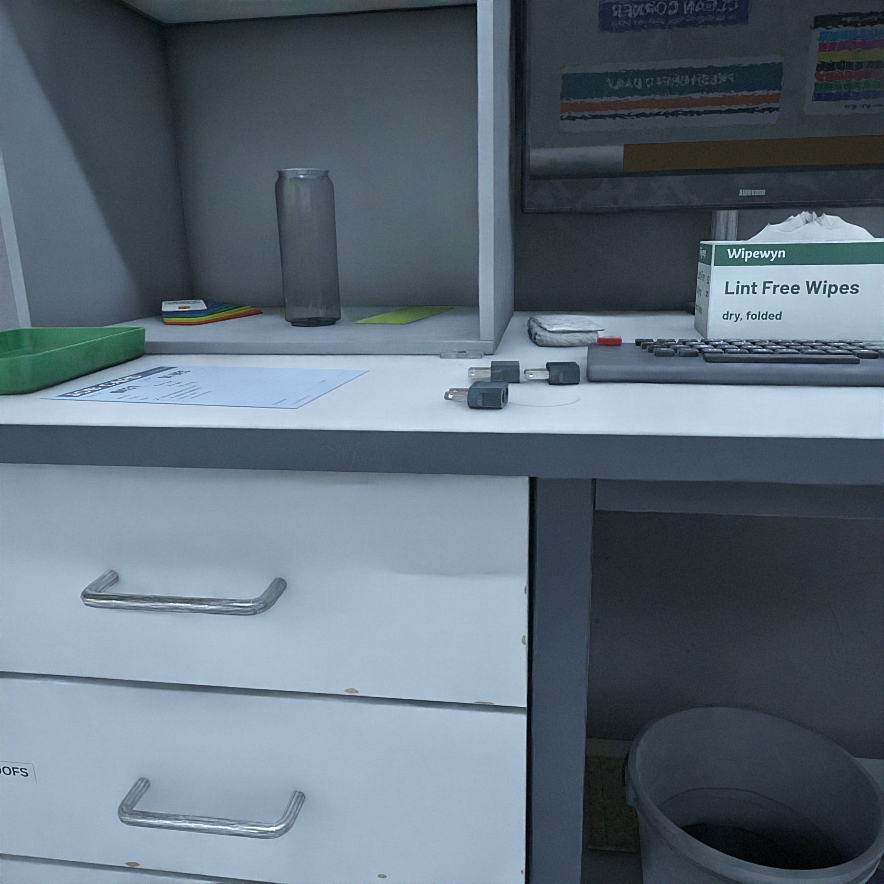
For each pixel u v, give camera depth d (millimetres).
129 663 565
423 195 1034
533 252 1098
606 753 1221
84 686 578
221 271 1105
